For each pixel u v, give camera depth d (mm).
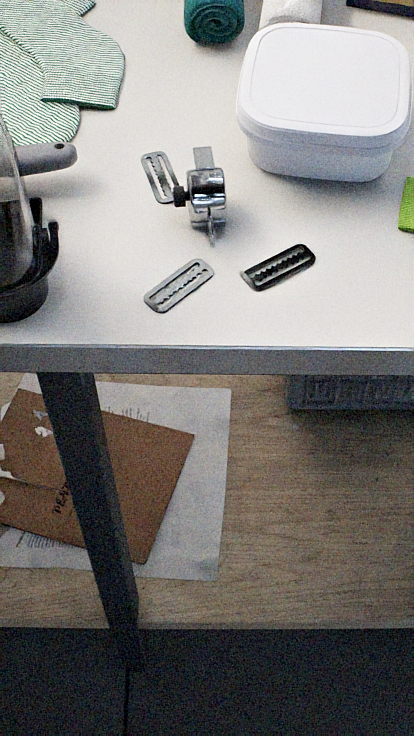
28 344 788
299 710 1514
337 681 1542
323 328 810
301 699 1523
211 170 842
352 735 1496
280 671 1547
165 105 948
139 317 807
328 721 1506
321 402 1542
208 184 834
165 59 986
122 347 791
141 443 1508
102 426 987
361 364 817
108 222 862
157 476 1478
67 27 992
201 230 862
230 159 912
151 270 835
